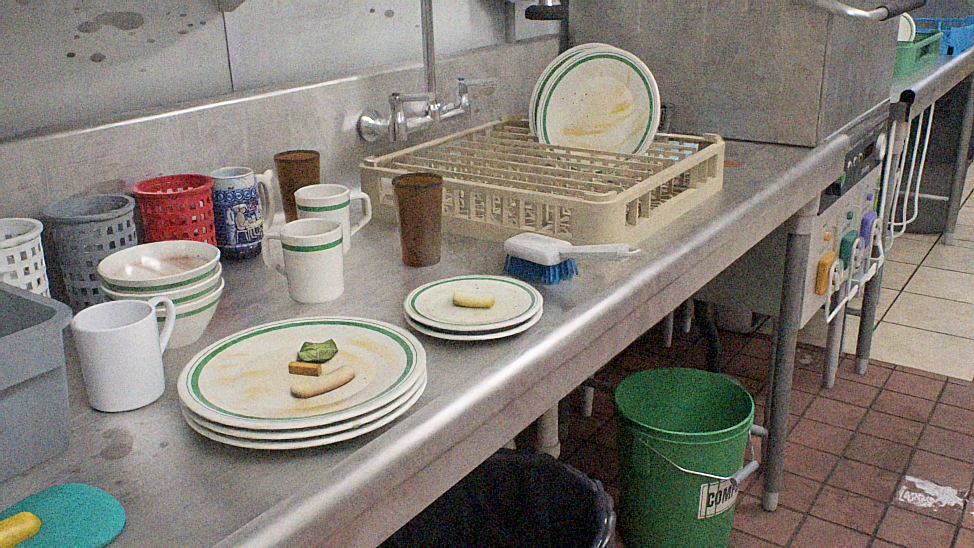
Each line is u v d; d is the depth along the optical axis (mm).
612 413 2629
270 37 1535
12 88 1197
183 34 1394
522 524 1499
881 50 2263
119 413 928
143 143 1315
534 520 1478
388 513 794
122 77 1323
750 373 2847
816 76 1919
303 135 1571
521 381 933
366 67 1741
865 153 2292
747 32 1976
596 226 1306
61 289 1250
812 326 3172
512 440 1829
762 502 2205
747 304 2167
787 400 2060
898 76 2880
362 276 1289
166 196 1231
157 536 734
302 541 695
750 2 1953
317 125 1595
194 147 1389
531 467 1459
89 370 913
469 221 1437
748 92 2015
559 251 1232
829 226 2150
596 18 2178
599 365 1101
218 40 1449
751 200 1472
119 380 915
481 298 1105
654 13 2088
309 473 814
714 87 2057
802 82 1940
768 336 3103
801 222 1897
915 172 4001
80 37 1260
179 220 1253
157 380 947
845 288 2413
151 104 1371
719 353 2726
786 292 1972
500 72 2031
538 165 1592
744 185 1699
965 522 2116
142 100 1357
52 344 804
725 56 2021
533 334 999
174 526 746
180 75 1403
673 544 1951
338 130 1640
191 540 728
